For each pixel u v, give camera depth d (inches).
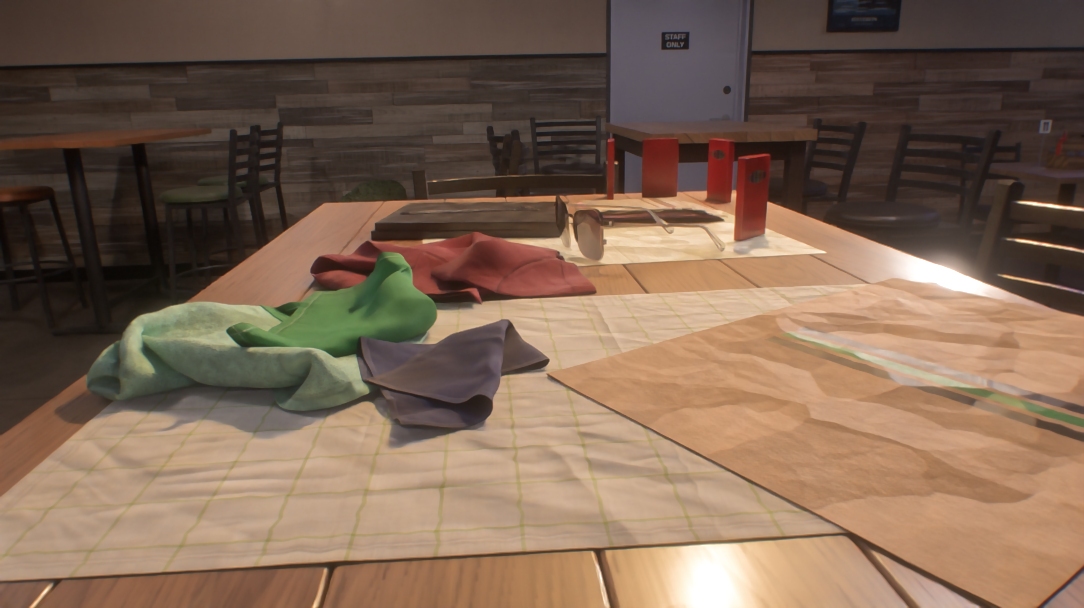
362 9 188.61
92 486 12.90
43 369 135.30
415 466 13.40
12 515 12.03
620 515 11.71
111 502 12.37
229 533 11.43
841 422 14.67
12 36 183.77
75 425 15.45
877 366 17.54
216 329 18.55
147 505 12.26
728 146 42.84
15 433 15.12
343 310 21.41
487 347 17.78
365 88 193.75
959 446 13.57
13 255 198.49
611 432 14.57
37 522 11.81
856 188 212.02
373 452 13.92
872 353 18.39
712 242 32.41
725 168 43.39
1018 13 201.96
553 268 26.51
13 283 171.98
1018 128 210.71
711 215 38.15
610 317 21.96
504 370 17.76
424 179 64.21
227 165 196.40
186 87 190.16
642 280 26.31
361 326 18.98
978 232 218.77
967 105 207.78
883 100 205.43
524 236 34.37
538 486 12.63
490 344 17.94
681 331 20.51
